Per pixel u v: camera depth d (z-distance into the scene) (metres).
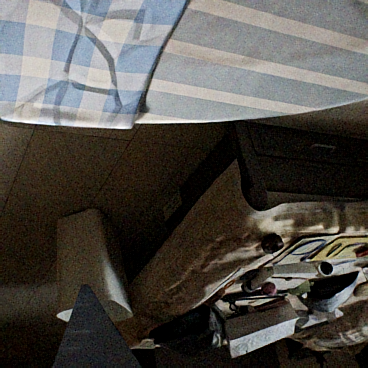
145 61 0.477
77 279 2.399
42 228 2.682
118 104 0.523
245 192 1.934
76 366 0.079
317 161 2.245
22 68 0.455
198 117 0.571
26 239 2.754
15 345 4.439
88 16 0.420
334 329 3.539
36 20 0.414
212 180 2.326
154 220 2.866
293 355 4.344
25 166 2.166
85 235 2.507
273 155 2.127
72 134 2.039
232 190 1.942
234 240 2.064
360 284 2.947
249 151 2.018
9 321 3.863
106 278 2.389
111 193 2.507
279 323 2.951
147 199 2.635
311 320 3.373
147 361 3.786
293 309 3.027
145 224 2.888
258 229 1.958
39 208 2.496
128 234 2.958
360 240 2.267
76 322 0.095
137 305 2.689
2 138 1.975
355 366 4.278
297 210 2.045
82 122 0.534
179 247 2.321
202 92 0.534
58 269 2.468
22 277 3.191
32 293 3.461
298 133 2.286
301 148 2.232
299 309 3.229
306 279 2.455
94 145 2.132
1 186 2.263
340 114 2.302
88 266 2.417
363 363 3.967
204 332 2.561
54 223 2.661
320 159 2.256
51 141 2.051
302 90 0.566
